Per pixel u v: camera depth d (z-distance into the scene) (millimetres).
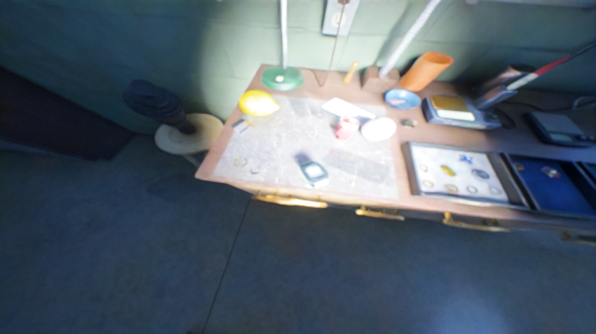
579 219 285
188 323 798
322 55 485
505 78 407
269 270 921
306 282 897
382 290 887
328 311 835
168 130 704
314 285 890
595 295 901
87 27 499
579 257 999
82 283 868
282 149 347
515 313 851
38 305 817
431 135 381
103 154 1219
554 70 437
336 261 953
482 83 451
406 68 489
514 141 378
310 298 861
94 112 1111
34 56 655
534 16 338
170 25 459
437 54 413
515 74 391
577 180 313
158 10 425
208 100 791
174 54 553
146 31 486
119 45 548
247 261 941
